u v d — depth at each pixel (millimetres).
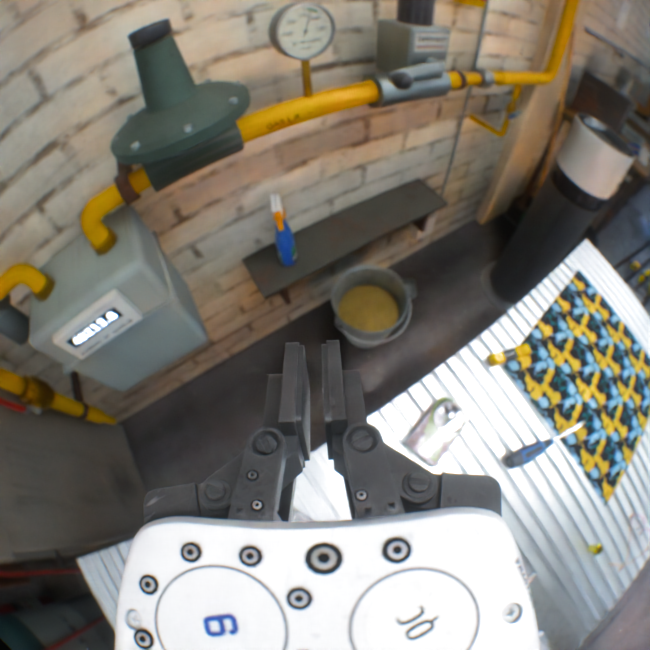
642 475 377
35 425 620
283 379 105
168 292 512
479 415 488
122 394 1037
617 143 592
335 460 94
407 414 498
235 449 1143
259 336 1324
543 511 393
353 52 521
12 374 459
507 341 548
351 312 1206
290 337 1358
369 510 69
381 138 805
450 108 814
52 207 415
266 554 53
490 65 705
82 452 792
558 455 437
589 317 560
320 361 1305
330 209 950
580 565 328
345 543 56
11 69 170
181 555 51
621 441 424
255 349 1338
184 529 57
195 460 1119
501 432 471
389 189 1017
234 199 717
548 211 884
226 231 778
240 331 1208
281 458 82
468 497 74
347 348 1327
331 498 440
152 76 264
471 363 532
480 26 551
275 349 1335
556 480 416
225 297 991
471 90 783
